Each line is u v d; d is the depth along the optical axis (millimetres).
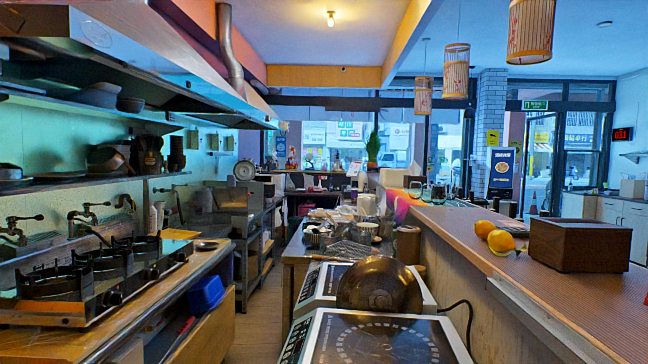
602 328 560
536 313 662
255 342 2582
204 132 3562
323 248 2104
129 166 1992
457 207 1907
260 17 3627
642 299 684
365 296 1104
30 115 1576
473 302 1084
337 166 5831
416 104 4163
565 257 821
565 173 5841
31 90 1306
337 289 1144
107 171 1771
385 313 1055
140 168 2098
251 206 3557
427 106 4125
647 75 5114
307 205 5417
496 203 2488
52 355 983
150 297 1388
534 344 743
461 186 5944
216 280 2074
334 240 2095
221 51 3342
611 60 4816
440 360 816
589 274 828
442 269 1419
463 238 1167
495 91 5429
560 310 623
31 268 1530
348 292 1117
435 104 5798
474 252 996
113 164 1782
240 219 2962
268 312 3076
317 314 1036
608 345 508
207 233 2908
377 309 1088
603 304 655
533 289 722
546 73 5625
